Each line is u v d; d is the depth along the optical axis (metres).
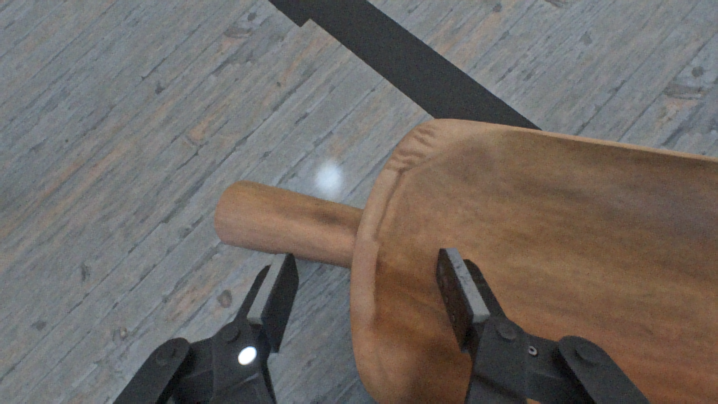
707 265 0.129
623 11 0.166
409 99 0.170
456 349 0.117
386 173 0.110
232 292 0.159
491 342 0.072
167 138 0.183
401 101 0.170
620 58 0.161
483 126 0.104
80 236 0.176
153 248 0.169
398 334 0.106
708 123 0.149
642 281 0.131
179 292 0.163
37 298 0.171
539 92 0.162
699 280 0.129
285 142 0.173
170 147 0.181
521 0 0.174
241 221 0.119
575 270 0.135
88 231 0.176
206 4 0.199
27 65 0.207
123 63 0.198
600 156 0.105
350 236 0.116
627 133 0.153
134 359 0.158
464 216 0.131
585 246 0.136
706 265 0.129
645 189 0.117
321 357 0.148
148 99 0.190
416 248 0.120
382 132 0.168
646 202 0.122
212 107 0.183
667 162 0.100
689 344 0.125
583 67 0.162
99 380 0.158
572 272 0.135
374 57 0.177
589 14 0.168
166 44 0.197
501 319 0.078
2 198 0.188
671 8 0.163
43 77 0.203
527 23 0.171
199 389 0.079
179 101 0.187
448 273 0.103
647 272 0.131
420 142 0.108
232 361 0.073
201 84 0.187
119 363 0.159
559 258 0.136
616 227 0.132
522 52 0.168
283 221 0.118
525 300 0.134
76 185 0.183
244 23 0.193
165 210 0.173
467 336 0.087
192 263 0.165
